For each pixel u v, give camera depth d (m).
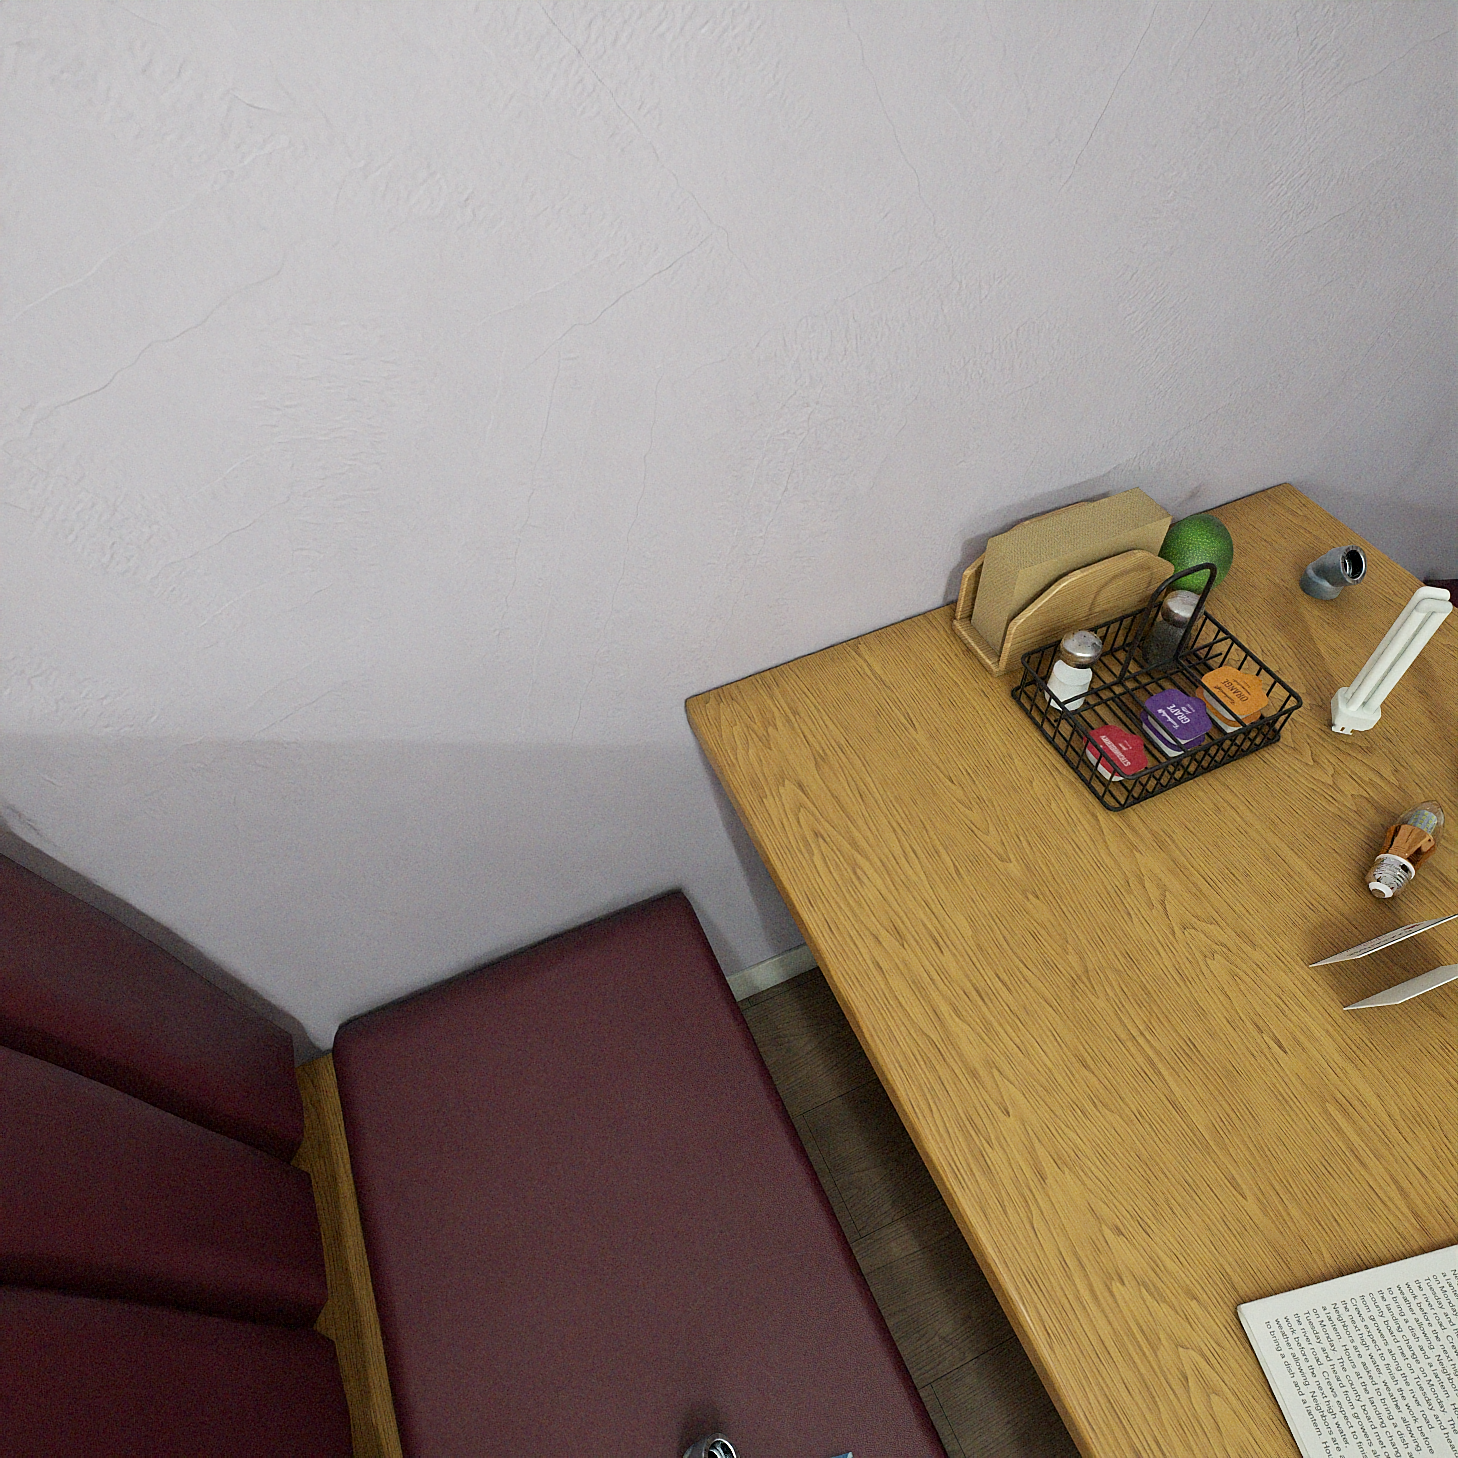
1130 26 0.597
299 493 0.599
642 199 0.554
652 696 0.882
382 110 0.470
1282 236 0.784
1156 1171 0.615
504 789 0.891
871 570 0.879
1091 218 0.693
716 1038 0.991
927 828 0.790
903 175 0.609
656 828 1.046
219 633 0.647
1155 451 0.924
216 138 0.451
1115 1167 0.618
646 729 0.913
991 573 0.850
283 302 0.515
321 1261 0.836
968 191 0.636
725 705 0.886
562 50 0.483
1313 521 1.004
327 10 0.433
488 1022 1.011
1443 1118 0.625
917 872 0.764
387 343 0.554
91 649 0.616
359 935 0.964
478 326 0.569
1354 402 1.002
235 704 0.695
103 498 0.551
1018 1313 0.572
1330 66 0.680
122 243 0.466
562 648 0.790
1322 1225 0.590
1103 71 0.612
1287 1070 0.651
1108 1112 0.640
